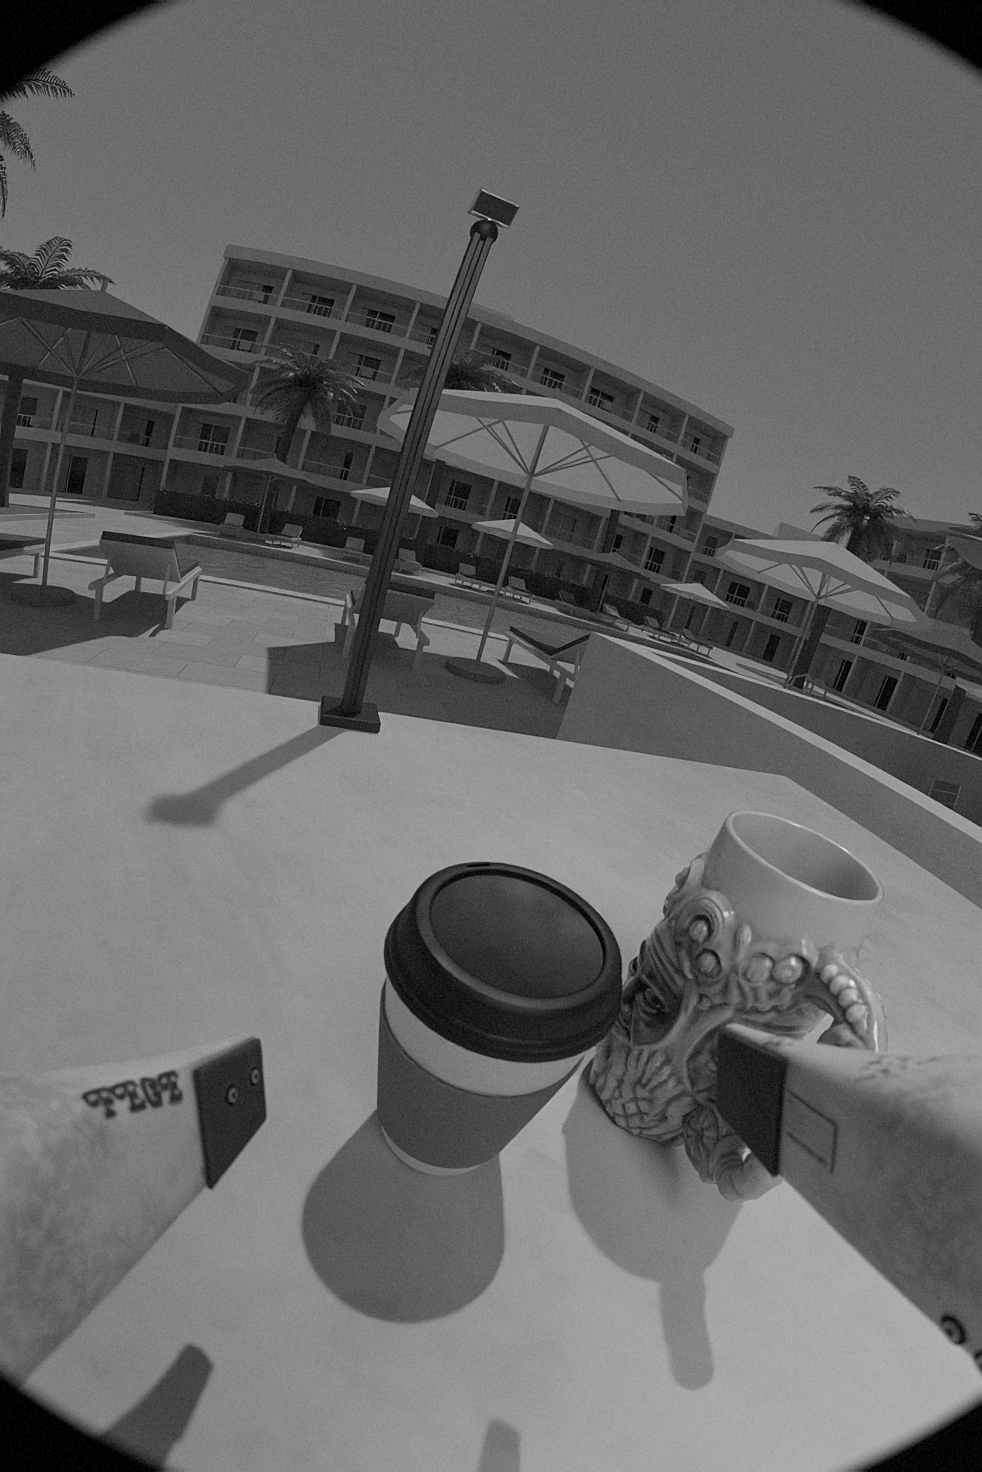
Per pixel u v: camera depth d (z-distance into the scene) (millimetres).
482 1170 153
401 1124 133
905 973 336
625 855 421
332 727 503
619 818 489
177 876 247
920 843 717
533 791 495
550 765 575
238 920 235
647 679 1520
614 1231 137
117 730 363
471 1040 106
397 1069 124
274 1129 145
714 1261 127
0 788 246
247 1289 91
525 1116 126
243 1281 93
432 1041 112
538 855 385
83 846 237
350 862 311
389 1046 126
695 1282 119
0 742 286
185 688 484
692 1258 128
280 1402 63
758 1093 67
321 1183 132
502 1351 92
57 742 316
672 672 1416
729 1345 95
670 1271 123
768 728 1076
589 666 1848
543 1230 134
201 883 249
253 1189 122
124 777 310
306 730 478
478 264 382
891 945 375
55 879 207
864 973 327
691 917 161
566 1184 153
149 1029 161
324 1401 67
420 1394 75
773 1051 67
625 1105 175
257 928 235
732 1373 86
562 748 643
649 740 1470
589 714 1801
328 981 219
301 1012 198
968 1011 296
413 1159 141
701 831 512
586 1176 158
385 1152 150
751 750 1113
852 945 140
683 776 674
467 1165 138
